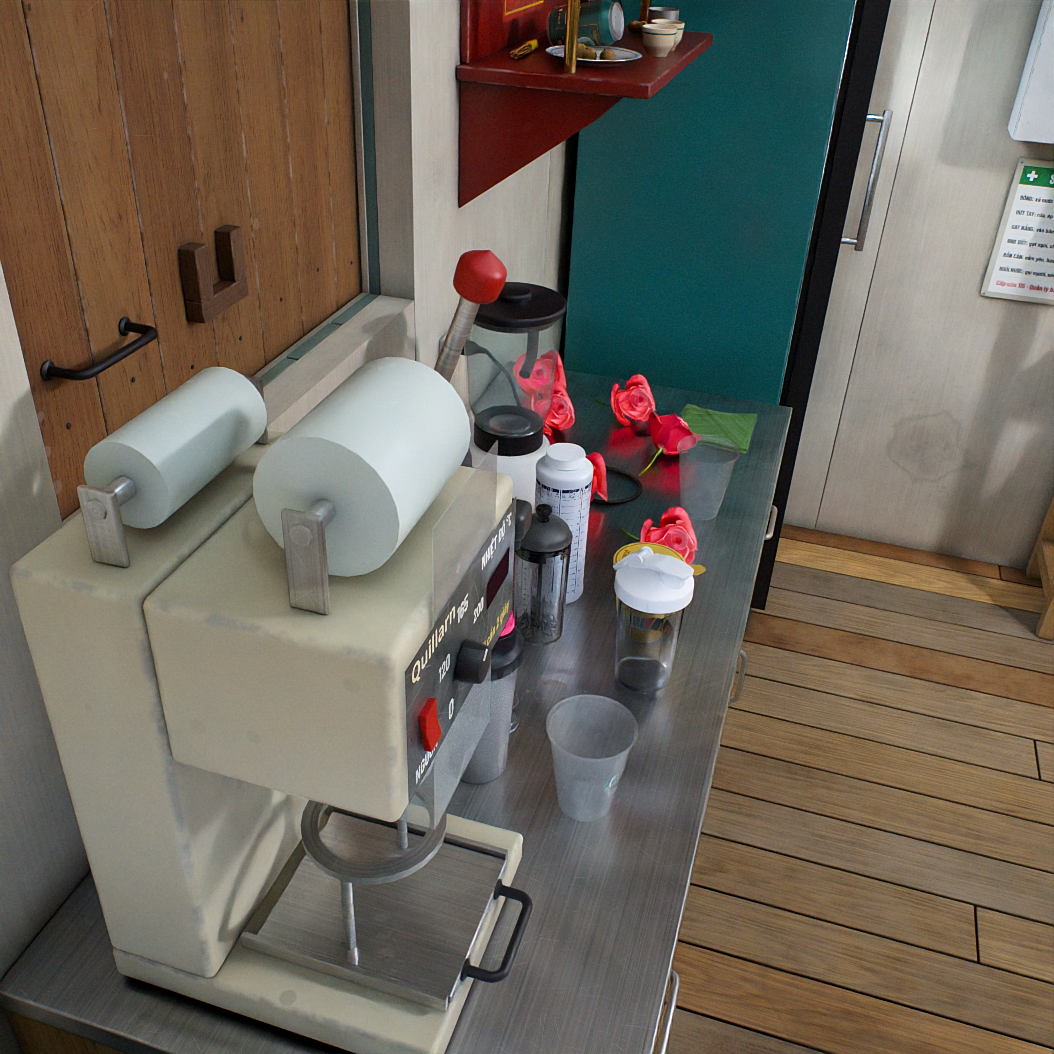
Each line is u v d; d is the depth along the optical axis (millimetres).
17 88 928
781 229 2301
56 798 1026
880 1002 1988
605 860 1139
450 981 944
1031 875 2256
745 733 2591
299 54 1374
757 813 2373
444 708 792
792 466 2583
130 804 839
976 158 2714
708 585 1582
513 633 1157
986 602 3104
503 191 2001
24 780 973
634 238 2411
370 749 717
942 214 2807
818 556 3273
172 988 973
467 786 1222
